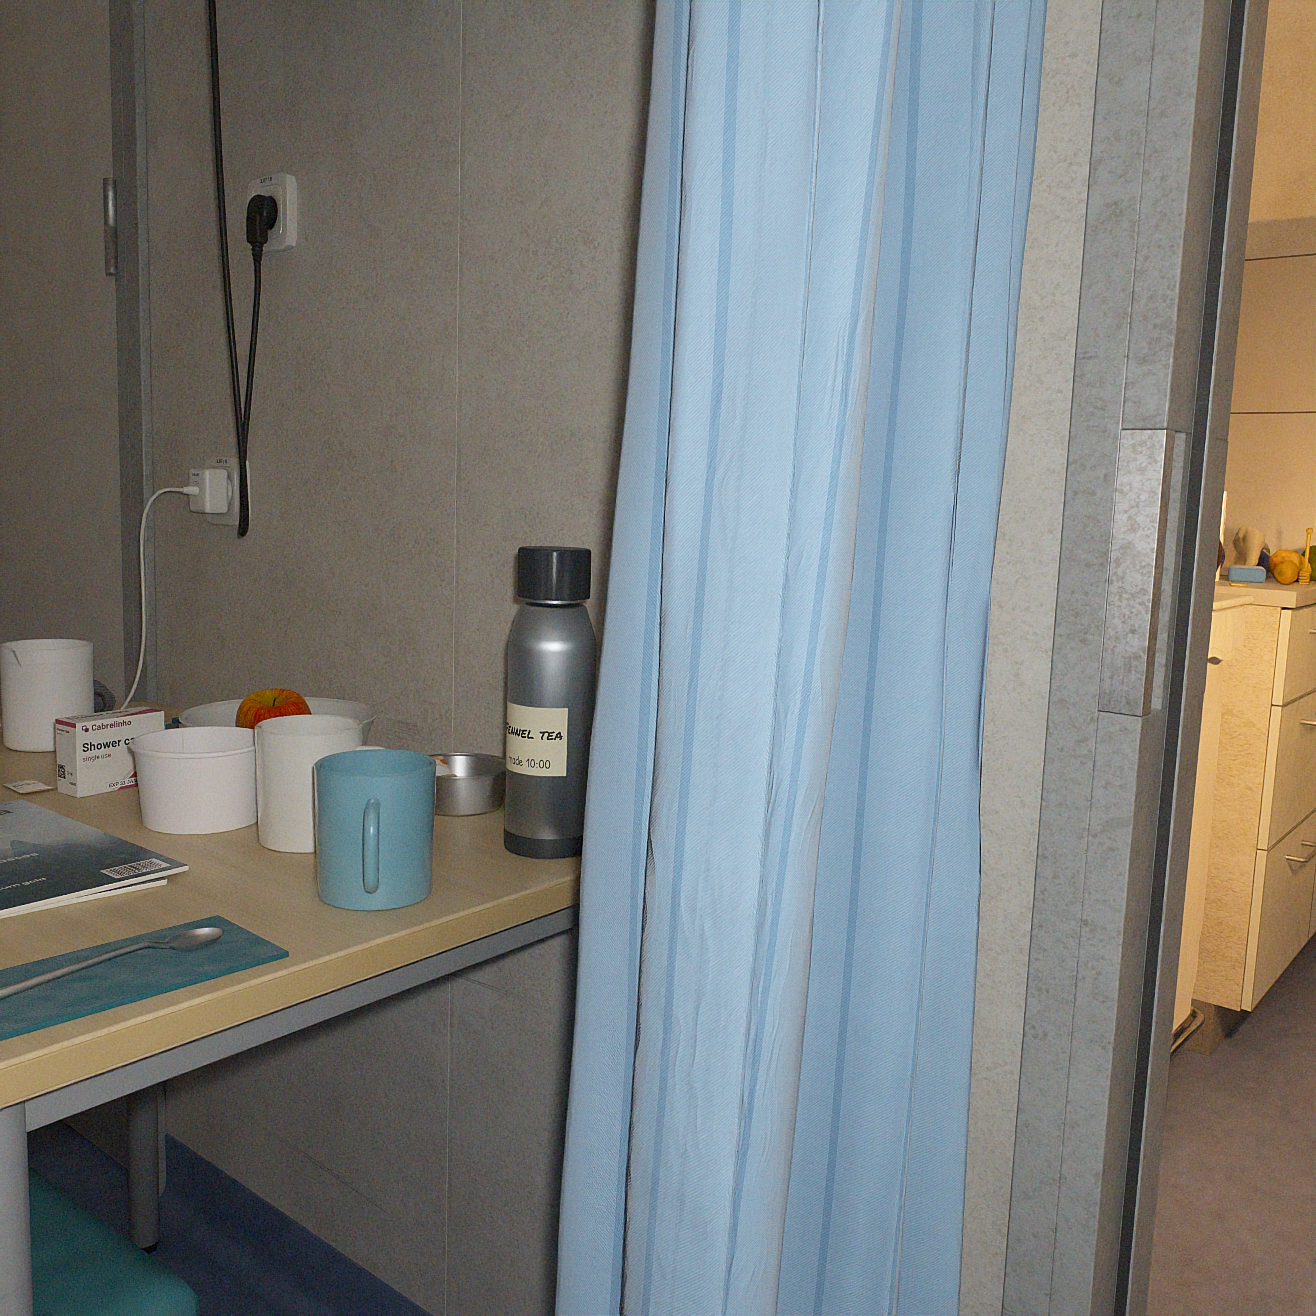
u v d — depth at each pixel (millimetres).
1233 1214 1794
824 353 585
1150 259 779
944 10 662
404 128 1244
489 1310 1307
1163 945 863
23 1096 620
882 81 570
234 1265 1597
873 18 567
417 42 1221
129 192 1566
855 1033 729
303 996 750
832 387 585
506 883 914
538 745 960
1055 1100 864
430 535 1268
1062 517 843
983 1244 926
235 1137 1614
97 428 1679
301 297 1376
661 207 624
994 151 693
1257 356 2641
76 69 1638
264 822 975
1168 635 832
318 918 827
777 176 561
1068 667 834
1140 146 777
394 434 1292
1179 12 756
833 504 591
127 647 1664
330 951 770
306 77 1339
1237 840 2246
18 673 1269
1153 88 769
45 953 752
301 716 1030
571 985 1188
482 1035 1278
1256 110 860
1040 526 854
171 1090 1714
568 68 1097
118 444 1646
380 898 843
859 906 724
